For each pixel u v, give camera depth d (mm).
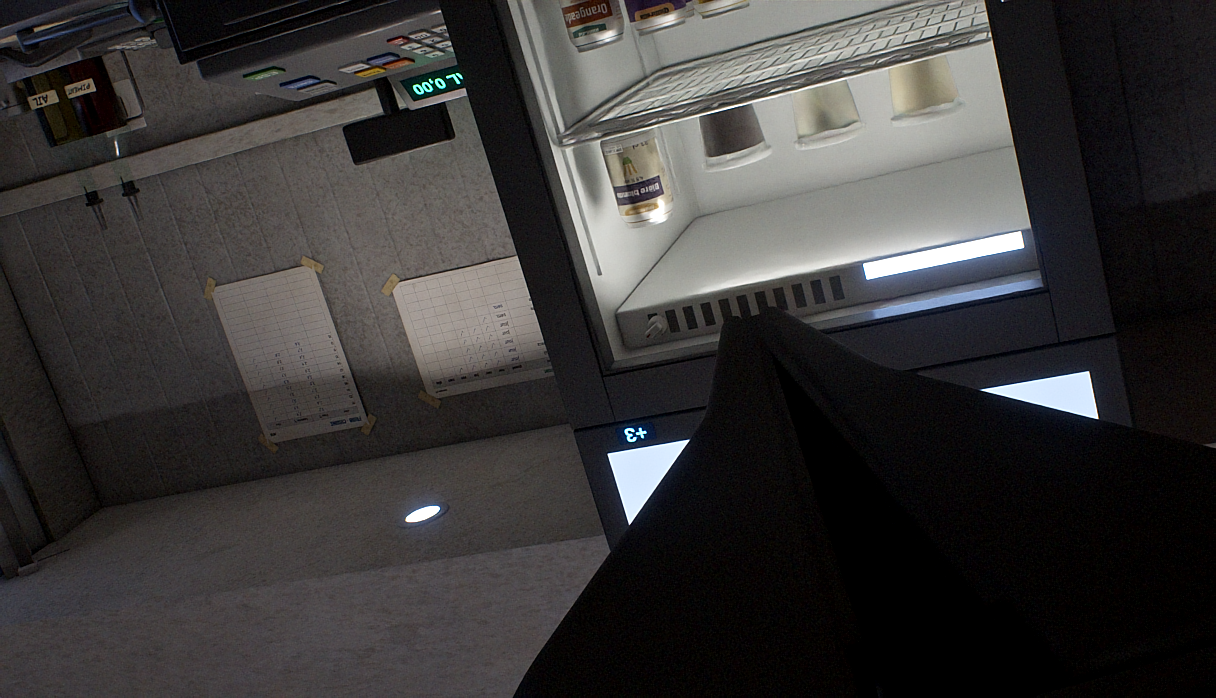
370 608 1954
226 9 1589
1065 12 1900
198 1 1623
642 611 82
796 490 93
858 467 99
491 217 2219
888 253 1548
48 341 2524
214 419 2489
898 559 94
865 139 1966
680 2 1532
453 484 2180
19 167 2414
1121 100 1920
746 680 71
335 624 1980
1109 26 1892
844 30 1913
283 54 1646
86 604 2130
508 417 2335
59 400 2563
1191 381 1754
